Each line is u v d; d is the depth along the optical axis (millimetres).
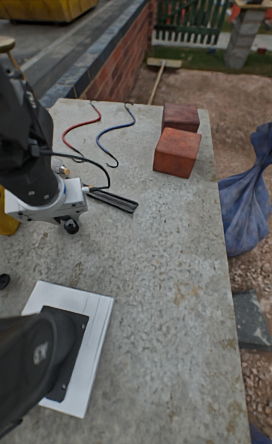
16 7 3055
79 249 318
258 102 1742
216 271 297
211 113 1634
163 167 406
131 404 211
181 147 374
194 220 351
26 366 112
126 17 1434
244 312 749
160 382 222
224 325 255
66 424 203
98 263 304
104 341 245
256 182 691
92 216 357
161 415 207
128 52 1568
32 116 181
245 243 735
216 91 1860
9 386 97
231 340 245
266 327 720
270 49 2601
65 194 240
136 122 543
